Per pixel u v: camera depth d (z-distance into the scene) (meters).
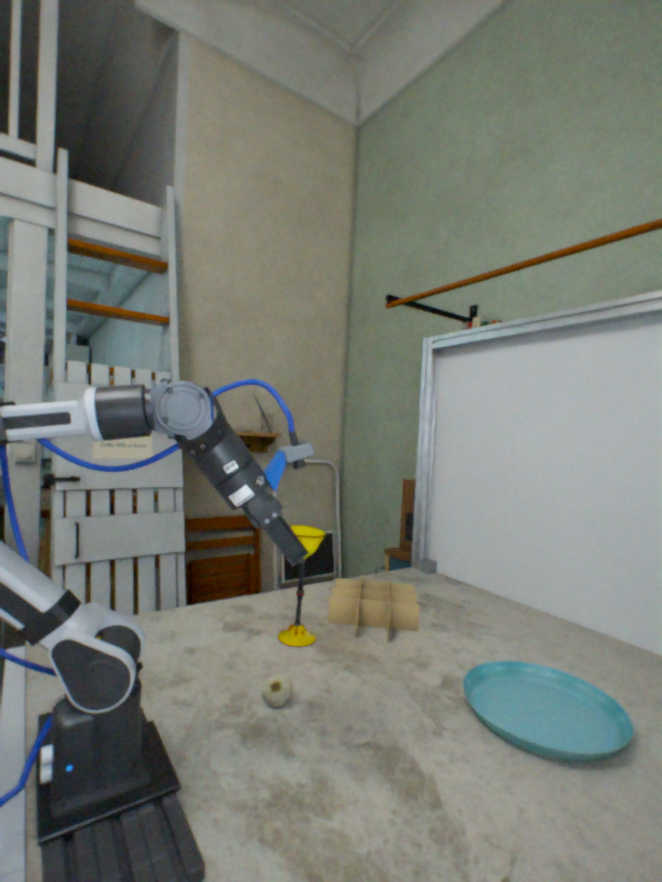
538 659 0.905
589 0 1.650
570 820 0.520
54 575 1.569
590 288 1.623
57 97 2.952
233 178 2.339
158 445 1.828
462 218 2.101
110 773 0.473
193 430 0.484
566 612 1.113
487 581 1.303
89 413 0.458
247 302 2.418
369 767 0.588
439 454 1.466
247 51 2.339
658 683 0.834
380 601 1.016
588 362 1.084
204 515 2.341
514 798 0.548
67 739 0.454
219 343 2.340
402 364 2.405
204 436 0.482
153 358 2.414
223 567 2.361
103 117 3.101
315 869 0.447
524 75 1.858
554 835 0.499
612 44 1.582
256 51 2.364
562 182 1.717
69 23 2.399
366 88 2.648
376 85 2.596
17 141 1.845
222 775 0.562
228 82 2.299
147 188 2.624
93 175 3.812
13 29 1.821
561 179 1.720
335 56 2.505
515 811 0.529
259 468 0.529
